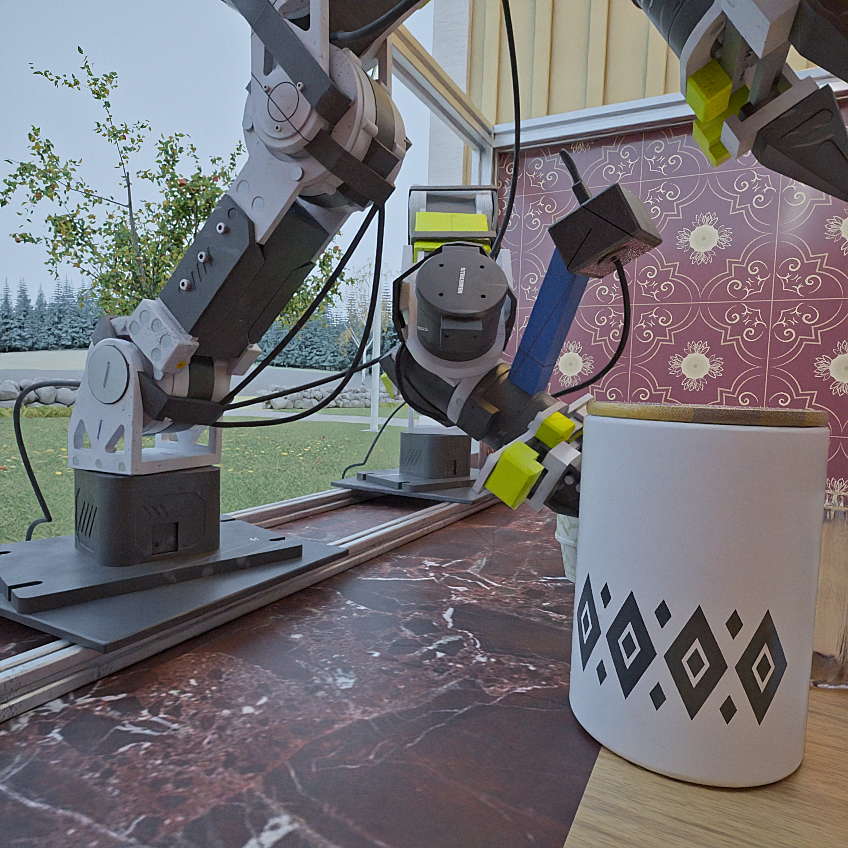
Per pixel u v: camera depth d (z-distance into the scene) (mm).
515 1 1713
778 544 228
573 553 479
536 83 1677
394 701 294
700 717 233
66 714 273
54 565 374
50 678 285
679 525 233
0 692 262
